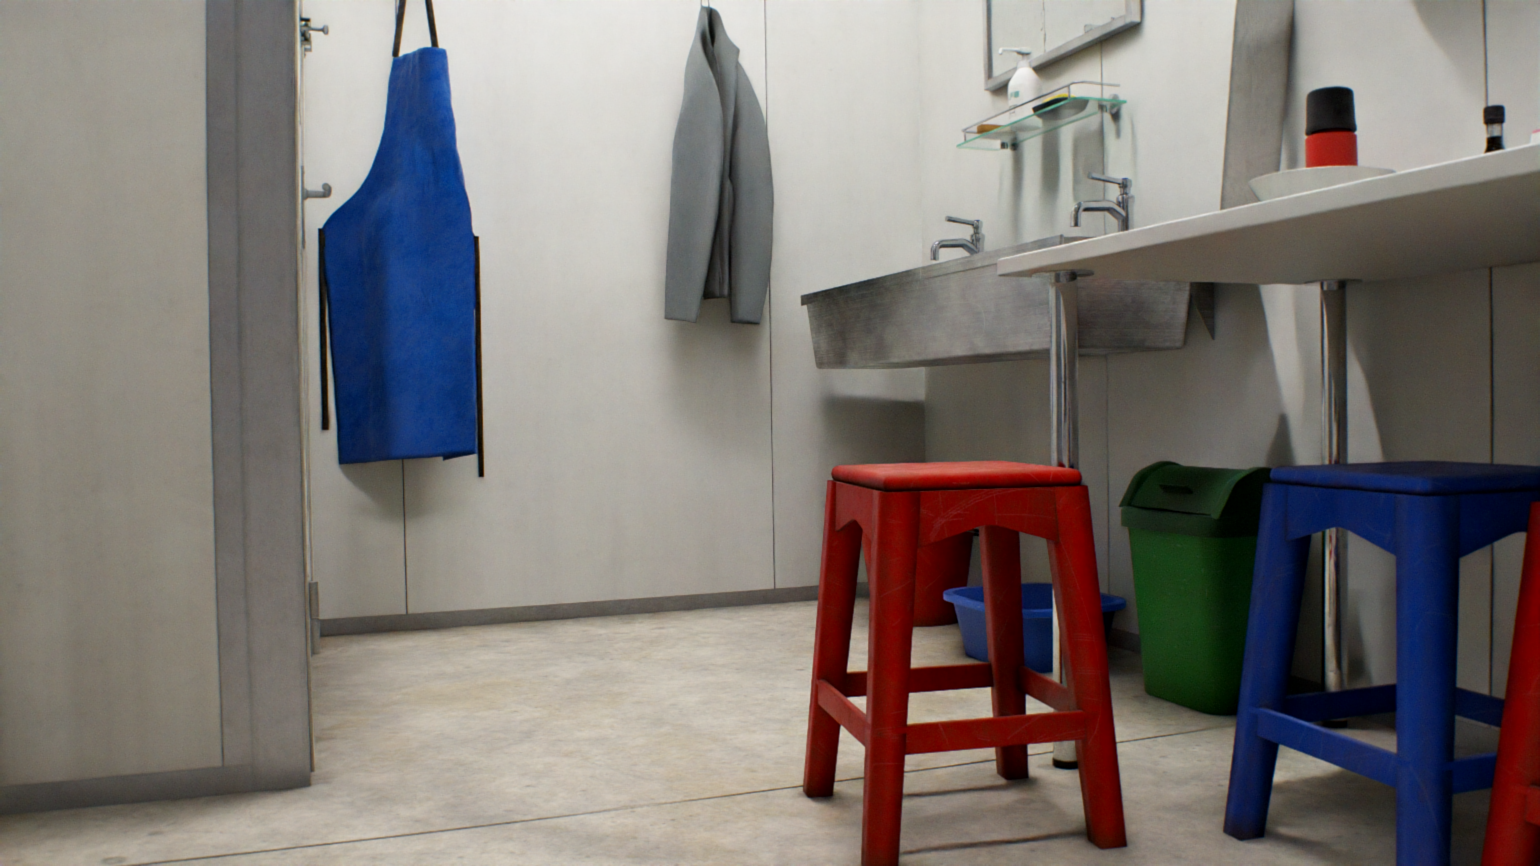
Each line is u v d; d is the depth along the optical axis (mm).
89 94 1628
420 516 2986
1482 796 1585
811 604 3276
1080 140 2717
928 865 1411
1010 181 2997
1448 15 1805
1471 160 1048
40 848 1476
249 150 1697
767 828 1547
